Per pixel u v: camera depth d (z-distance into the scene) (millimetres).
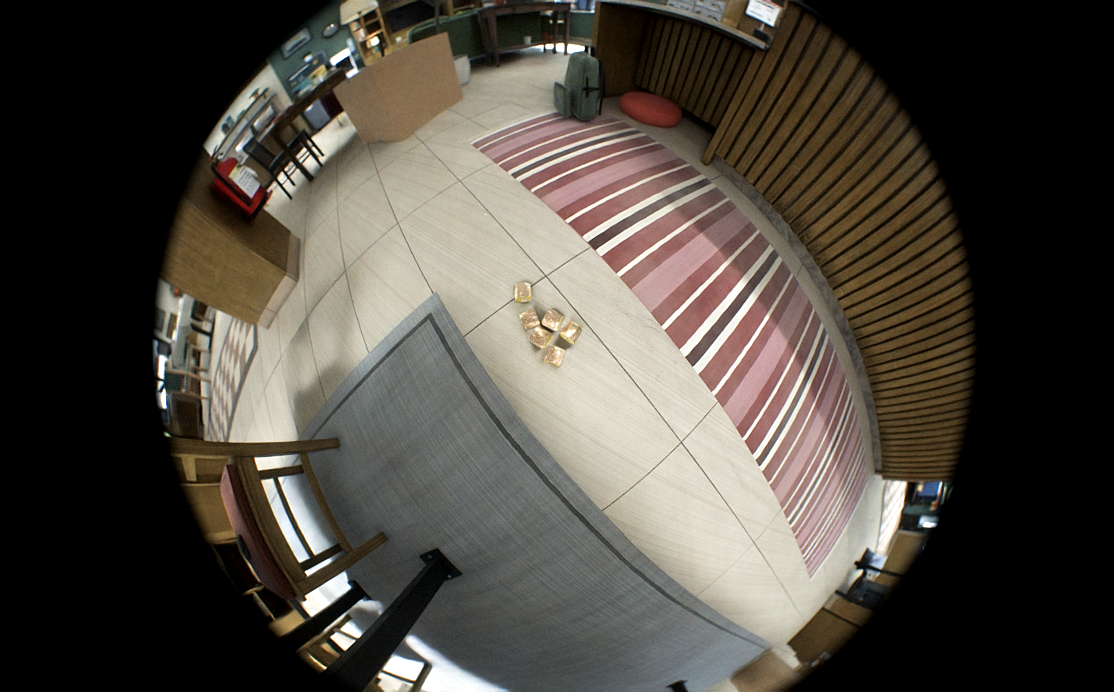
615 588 463
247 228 279
